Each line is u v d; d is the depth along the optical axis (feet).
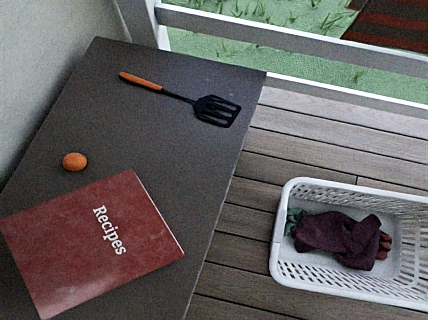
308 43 2.874
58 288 1.794
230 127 2.322
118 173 2.028
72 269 1.830
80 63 2.458
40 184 2.132
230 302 3.466
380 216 3.823
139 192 1.992
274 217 3.782
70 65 2.645
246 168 3.971
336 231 3.598
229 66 2.498
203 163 2.222
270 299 3.482
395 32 2.256
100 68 2.449
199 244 2.040
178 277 1.971
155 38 3.209
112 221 1.927
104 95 2.372
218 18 2.818
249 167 3.977
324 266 3.596
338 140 4.145
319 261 3.625
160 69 2.465
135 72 2.448
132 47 2.524
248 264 3.594
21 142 2.377
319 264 3.613
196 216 2.099
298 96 4.344
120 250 1.873
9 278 1.935
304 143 4.113
